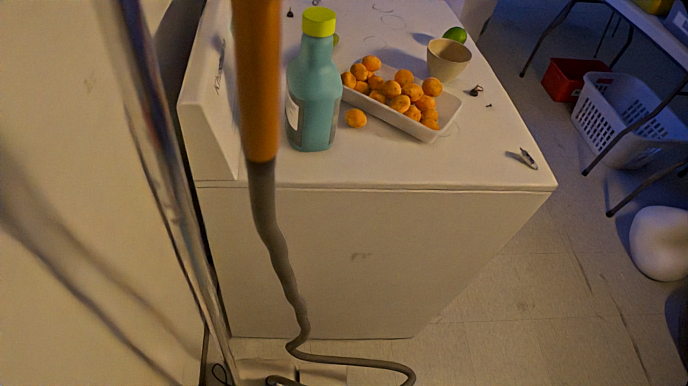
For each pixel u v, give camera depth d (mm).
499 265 1487
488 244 779
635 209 1589
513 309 1367
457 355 1288
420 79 807
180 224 283
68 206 419
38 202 359
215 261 903
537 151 661
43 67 357
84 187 457
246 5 176
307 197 685
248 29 187
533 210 672
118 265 567
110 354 527
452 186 633
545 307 1355
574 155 1825
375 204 689
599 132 1765
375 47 892
